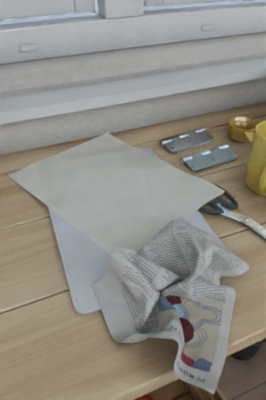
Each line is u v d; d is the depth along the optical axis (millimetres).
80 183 589
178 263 448
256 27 892
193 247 417
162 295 405
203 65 736
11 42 688
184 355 367
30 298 423
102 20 735
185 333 390
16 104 594
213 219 533
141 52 775
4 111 576
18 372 356
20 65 704
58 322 400
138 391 351
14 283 440
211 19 831
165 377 358
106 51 777
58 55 737
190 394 1060
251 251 485
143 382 351
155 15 774
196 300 406
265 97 856
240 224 526
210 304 417
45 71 680
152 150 673
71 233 499
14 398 337
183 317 403
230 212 535
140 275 386
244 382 1100
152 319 398
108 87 653
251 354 1122
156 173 614
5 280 443
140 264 414
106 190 575
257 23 887
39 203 556
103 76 666
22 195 571
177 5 849
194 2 816
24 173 614
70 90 638
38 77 657
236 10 844
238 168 638
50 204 546
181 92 690
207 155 651
